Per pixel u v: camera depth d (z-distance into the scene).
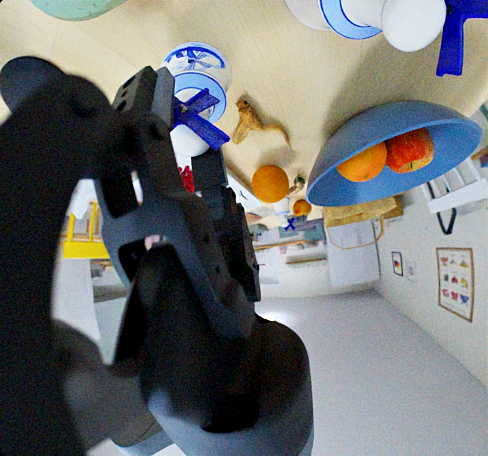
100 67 0.051
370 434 0.324
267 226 1.000
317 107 0.132
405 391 0.500
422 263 1.244
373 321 1.790
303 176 0.315
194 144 0.073
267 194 0.237
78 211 0.215
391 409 0.426
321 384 1.003
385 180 0.224
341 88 0.103
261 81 0.102
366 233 2.904
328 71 0.087
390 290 2.168
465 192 0.244
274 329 0.065
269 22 0.051
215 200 0.088
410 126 0.058
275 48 0.071
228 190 0.086
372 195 0.253
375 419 0.419
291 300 3.833
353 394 0.746
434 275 1.002
